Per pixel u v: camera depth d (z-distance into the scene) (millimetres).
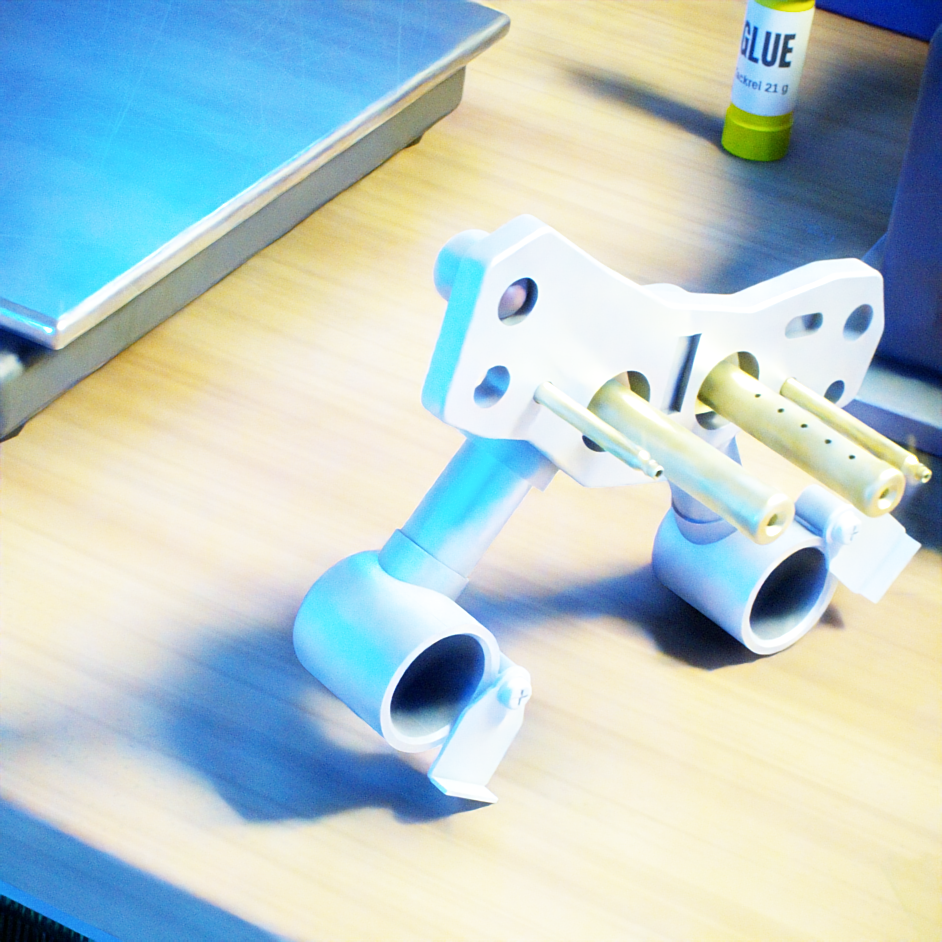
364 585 619
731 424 644
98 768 639
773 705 682
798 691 688
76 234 760
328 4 908
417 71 870
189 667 674
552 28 1019
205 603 697
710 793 651
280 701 666
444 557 621
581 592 715
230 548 718
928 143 760
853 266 649
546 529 739
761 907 618
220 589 702
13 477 737
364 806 635
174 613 692
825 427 614
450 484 622
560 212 895
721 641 703
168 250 759
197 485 742
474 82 973
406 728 624
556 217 892
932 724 681
